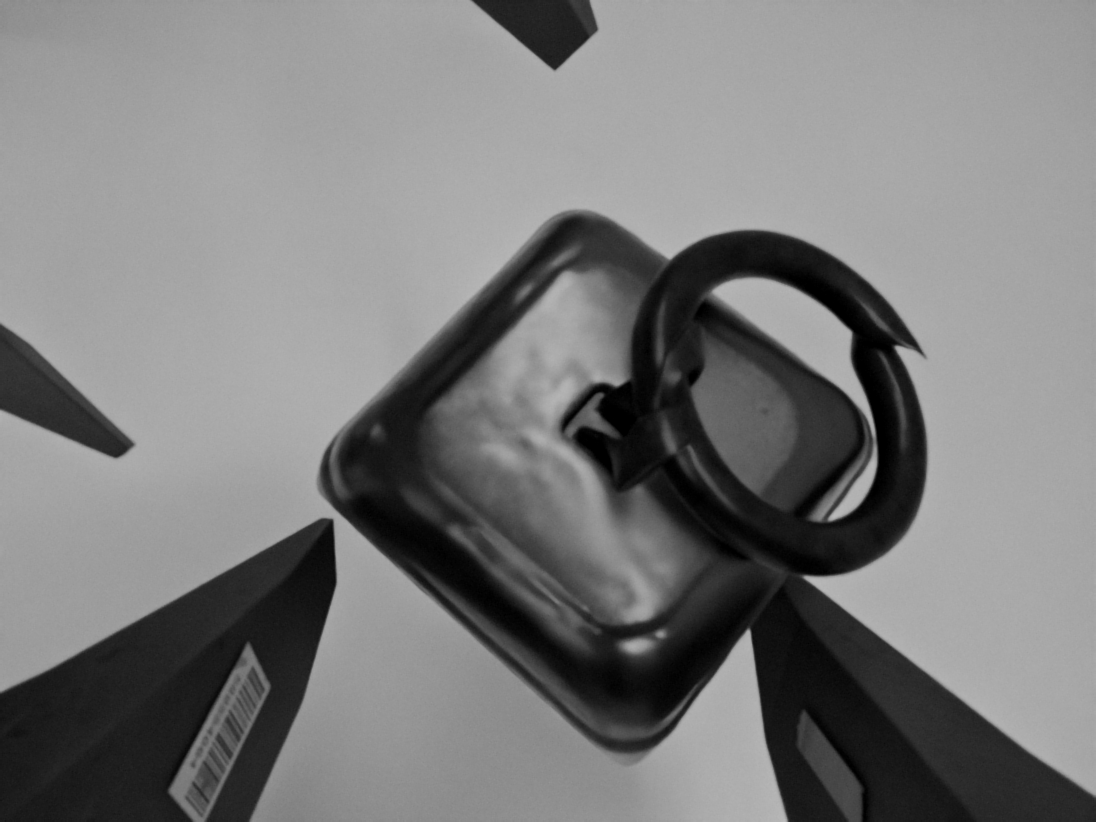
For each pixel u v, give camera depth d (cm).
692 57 35.7
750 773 21.4
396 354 28.3
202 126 34.4
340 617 23.8
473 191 32.0
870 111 33.7
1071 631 23.0
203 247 31.0
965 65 35.0
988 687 22.3
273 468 26.3
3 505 25.9
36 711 5.7
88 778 5.4
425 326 28.9
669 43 36.2
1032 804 5.5
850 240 30.3
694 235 30.6
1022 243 30.0
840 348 28.0
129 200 32.4
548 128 33.7
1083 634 22.9
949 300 28.8
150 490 26.0
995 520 24.7
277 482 26.0
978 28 36.2
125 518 25.6
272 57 36.5
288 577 8.1
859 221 30.7
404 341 28.6
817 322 28.5
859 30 36.3
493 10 9.8
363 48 36.6
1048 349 27.7
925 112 33.6
